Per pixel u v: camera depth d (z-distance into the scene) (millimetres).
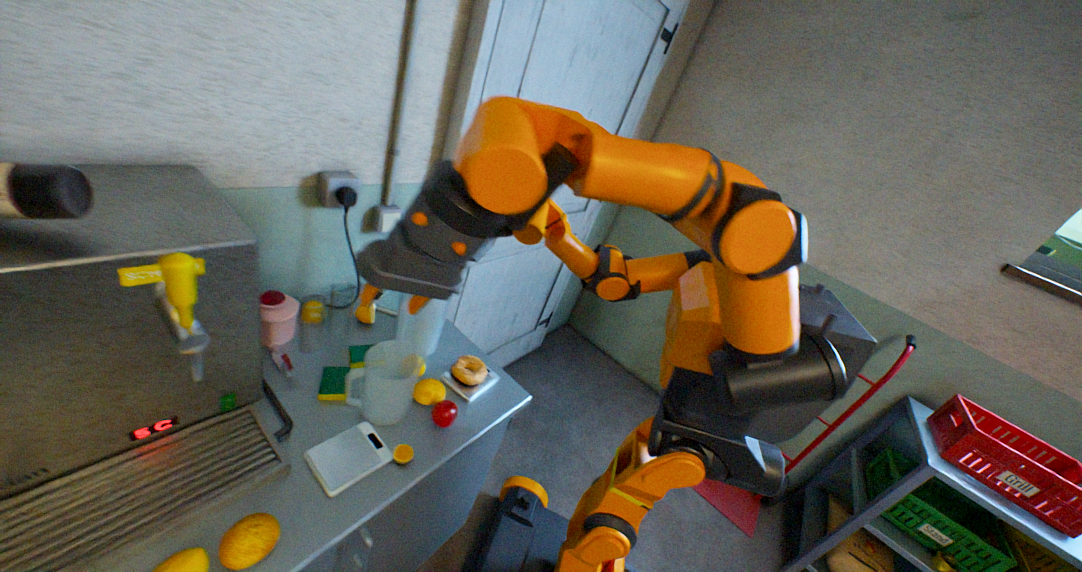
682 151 374
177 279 472
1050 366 1538
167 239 539
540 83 1254
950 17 1505
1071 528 1268
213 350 649
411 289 438
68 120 596
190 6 627
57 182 449
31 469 544
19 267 431
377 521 793
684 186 371
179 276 471
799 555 1745
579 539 1074
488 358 1125
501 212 337
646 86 1772
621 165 357
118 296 511
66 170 464
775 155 1941
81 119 605
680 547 1746
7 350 459
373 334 1057
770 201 364
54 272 452
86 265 470
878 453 1940
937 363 1736
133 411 606
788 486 2028
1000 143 1496
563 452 1968
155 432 651
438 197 356
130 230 531
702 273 794
